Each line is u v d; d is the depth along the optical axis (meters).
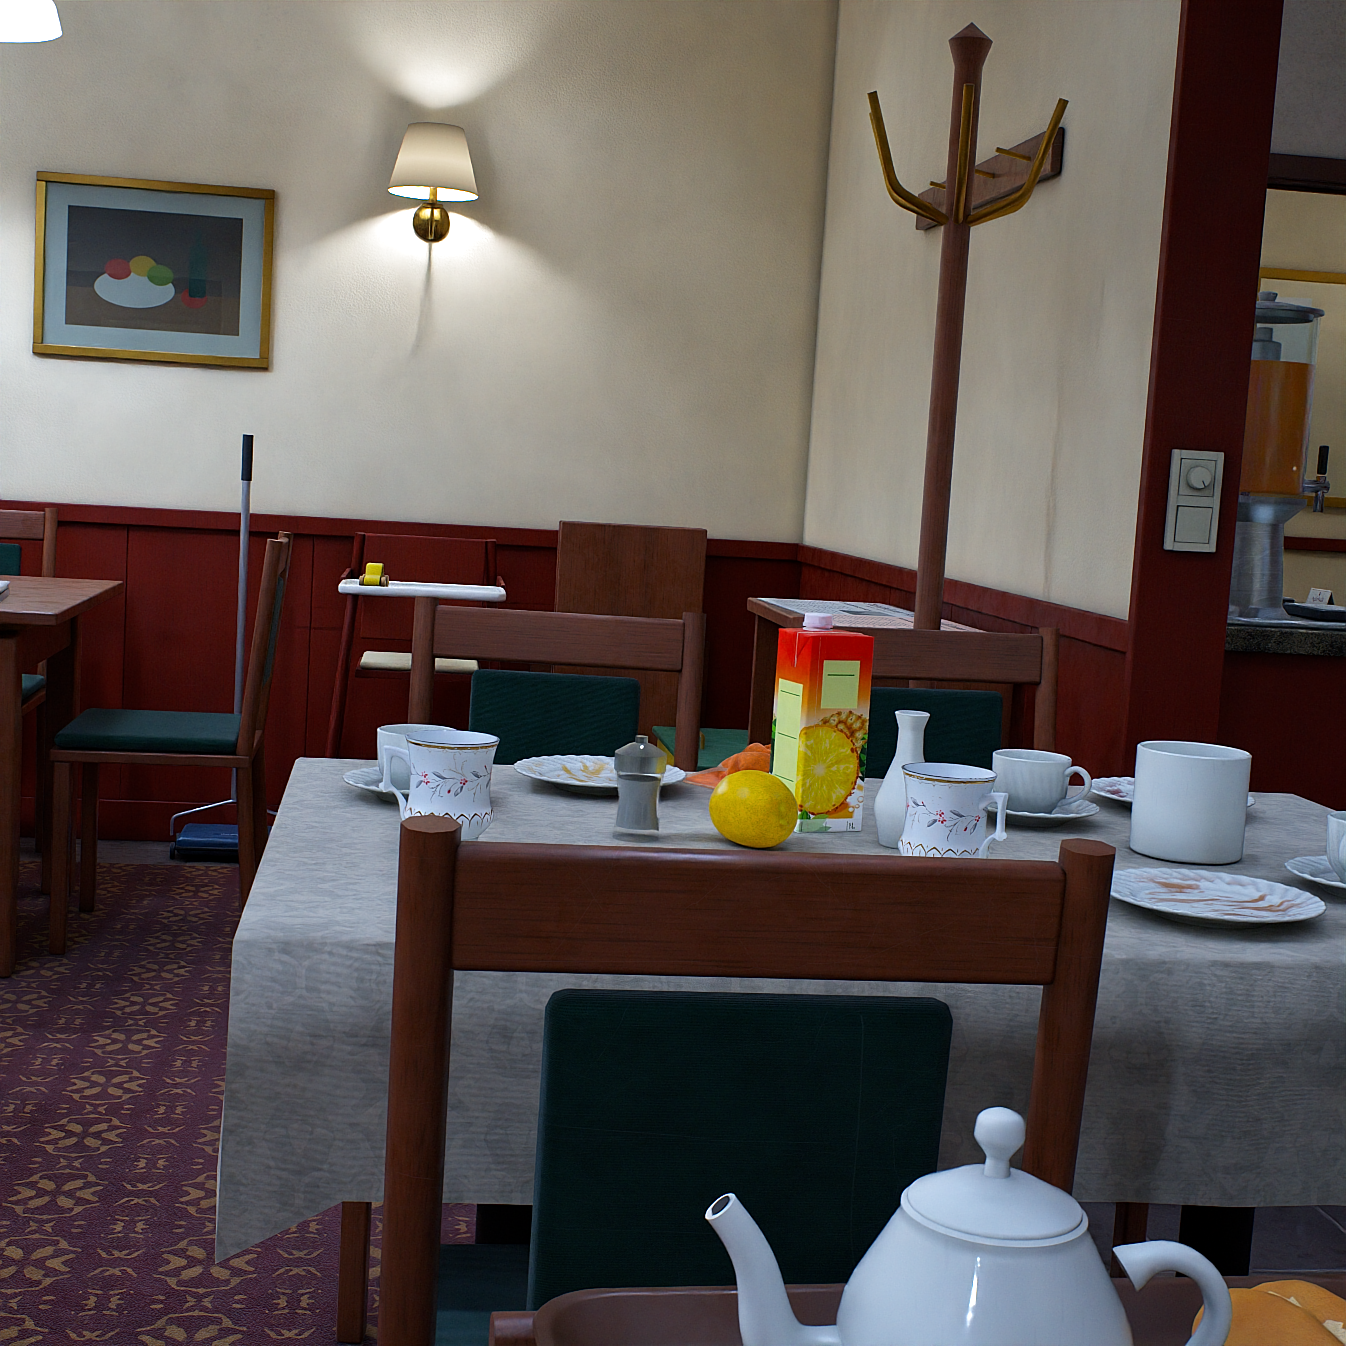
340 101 5.056
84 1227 2.653
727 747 4.712
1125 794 2.199
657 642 2.683
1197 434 2.874
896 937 1.093
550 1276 1.109
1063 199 3.339
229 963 4.032
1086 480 3.166
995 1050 1.457
